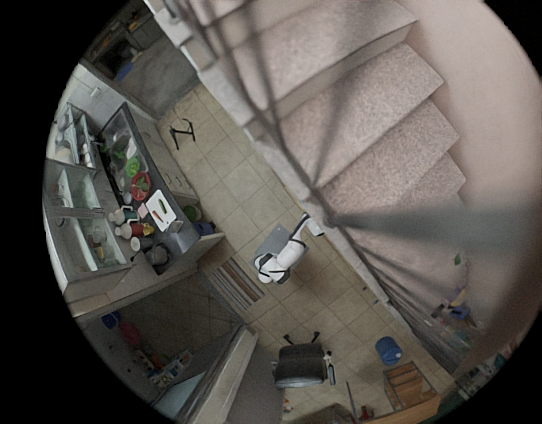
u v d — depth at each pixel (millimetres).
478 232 98
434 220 150
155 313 2618
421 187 1161
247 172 2809
